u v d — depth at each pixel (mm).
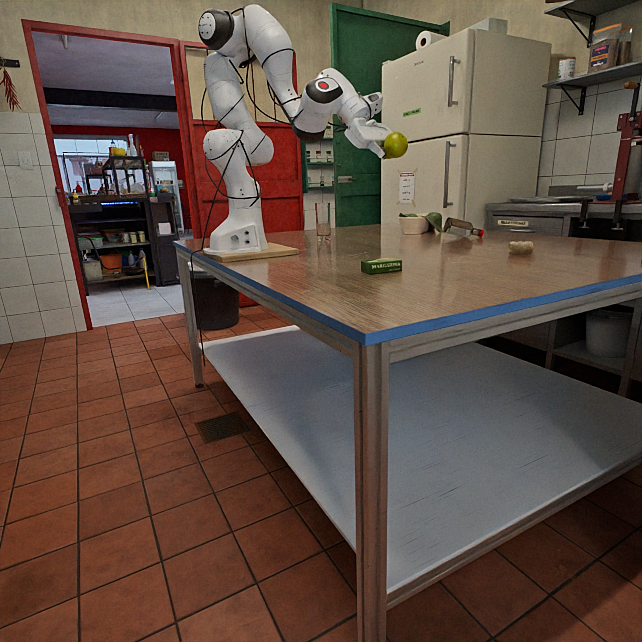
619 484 1425
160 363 2614
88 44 4930
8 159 2838
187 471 1577
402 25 2858
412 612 1022
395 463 1200
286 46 1230
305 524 1307
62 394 2243
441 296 827
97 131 10456
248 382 1751
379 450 724
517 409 1462
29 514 1390
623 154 1805
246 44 1282
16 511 1405
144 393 2218
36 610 1063
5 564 1201
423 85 2373
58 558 1215
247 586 1108
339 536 1254
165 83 6749
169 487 1495
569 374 2253
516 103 2339
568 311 881
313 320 807
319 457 1240
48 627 1019
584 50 2285
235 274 1187
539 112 2445
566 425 1355
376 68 2832
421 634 970
